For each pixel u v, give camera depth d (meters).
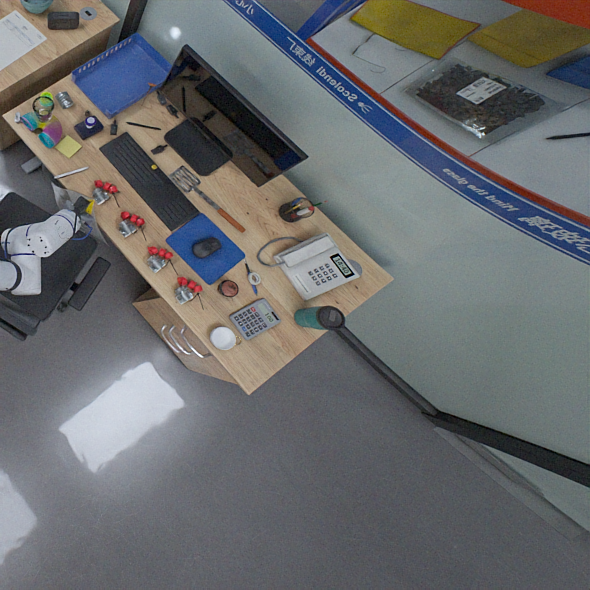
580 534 2.222
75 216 1.616
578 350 1.572
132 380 2.328
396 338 2.086
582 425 1.794
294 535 2.149
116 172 1.908
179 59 1.667
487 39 1.657
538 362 1.691
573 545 2.212
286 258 1.736
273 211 1.854
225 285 1.714
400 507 2.196
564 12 1.239
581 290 1.410
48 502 2.166
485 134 1.566
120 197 1.874
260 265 1.787
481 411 2.064
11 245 1.665
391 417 2.288
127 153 1.913
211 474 2.201
